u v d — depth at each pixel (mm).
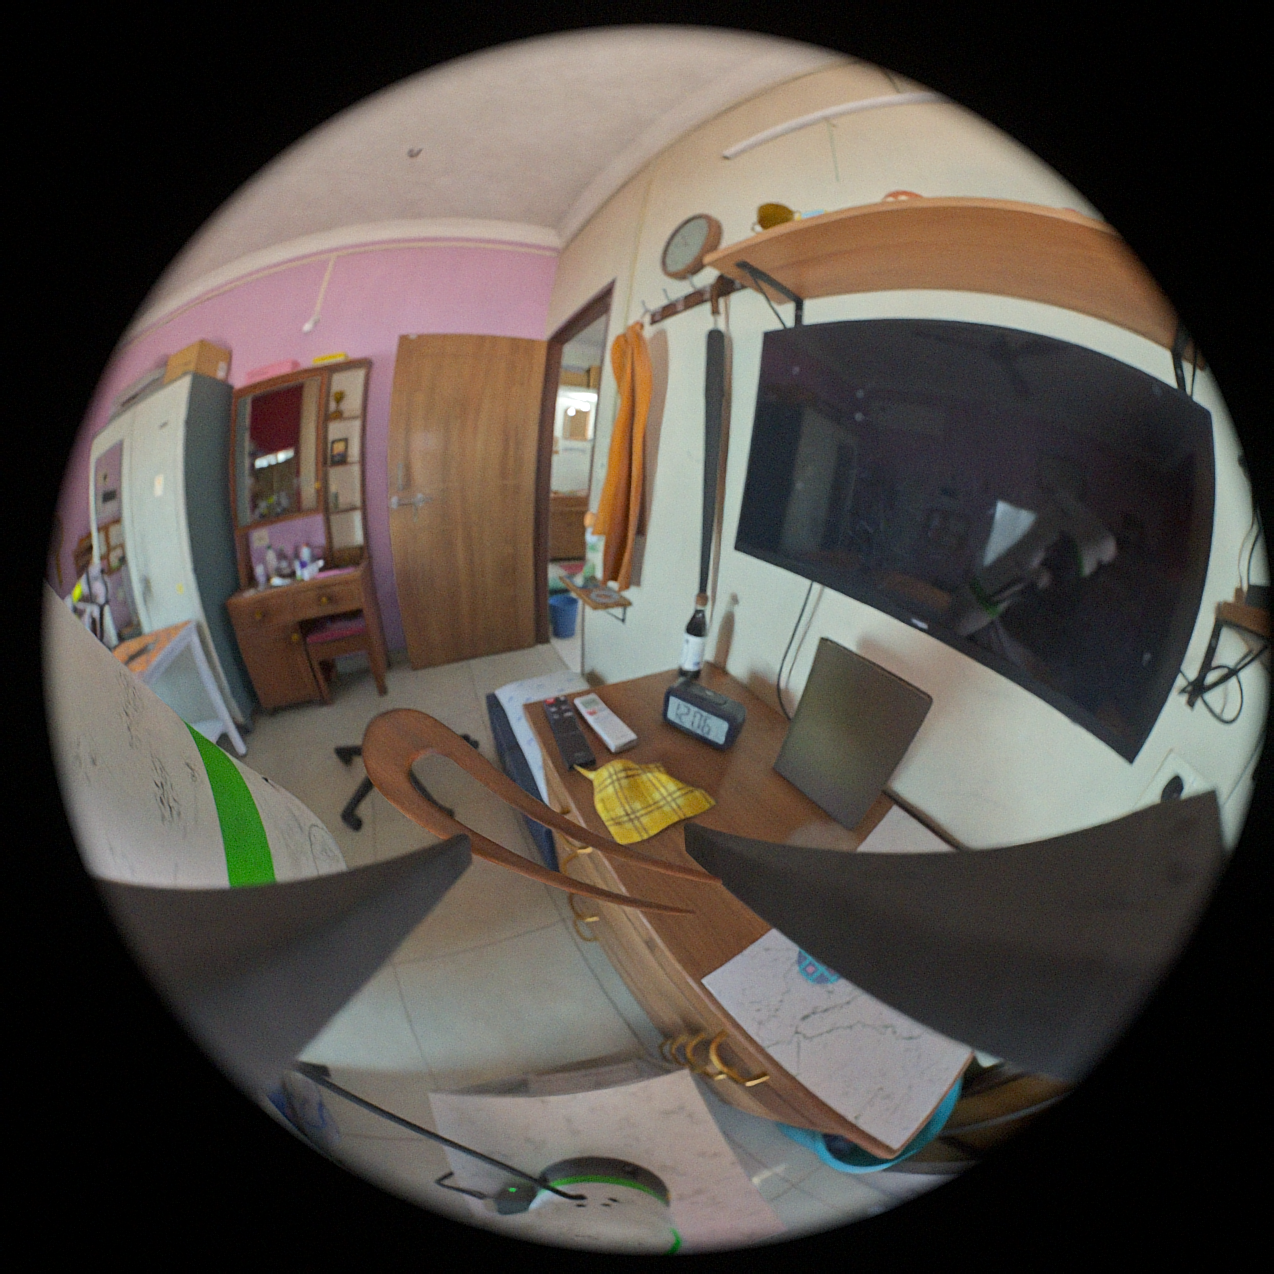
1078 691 200
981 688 366
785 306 471
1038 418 182
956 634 338
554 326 1455
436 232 833
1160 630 95
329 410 1115
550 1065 434
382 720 99
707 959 271
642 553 1062
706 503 723
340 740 1308
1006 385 199
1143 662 119
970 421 258
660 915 318
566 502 4114
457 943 715
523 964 715
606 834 412
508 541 2004
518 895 928
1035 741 289
